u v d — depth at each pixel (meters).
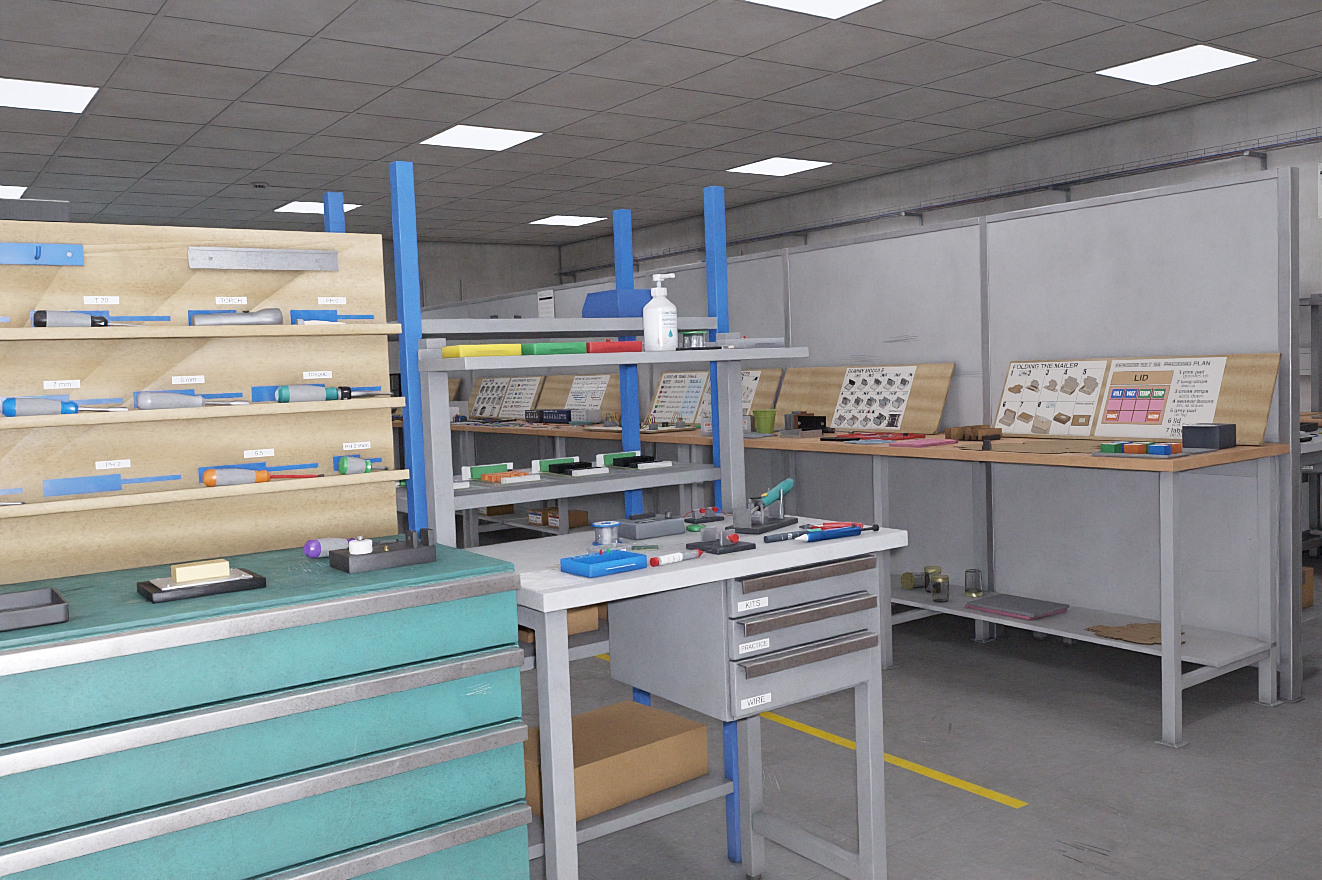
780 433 4.777
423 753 1.559
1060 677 4.013
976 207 7.833
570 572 1.843
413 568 1.670
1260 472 3.587
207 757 1.414
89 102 5.435
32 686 1.297
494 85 5.420
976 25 4.734
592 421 6.413
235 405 1.793
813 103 6.070
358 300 1.976
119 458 1.757
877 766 2.202
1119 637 3.720
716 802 2.995
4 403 1.628
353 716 1.525
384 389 2.009
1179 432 3.734
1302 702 3.630
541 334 2.448
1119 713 3.592
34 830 1.303
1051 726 3.494
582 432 5.814
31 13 4.119
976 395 4.593
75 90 5.210
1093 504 4.184
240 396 1.862
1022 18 4.669
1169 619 3.264
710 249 2.547
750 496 5.835
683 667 2.067
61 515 1.711
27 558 1.686
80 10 4.108
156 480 1.789
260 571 1.697
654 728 2.653
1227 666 3.451
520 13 4.335
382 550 1.696
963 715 3.634
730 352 2.216
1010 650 4.402
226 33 4.449
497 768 1.657
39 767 1.281
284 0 4.089
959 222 4.599
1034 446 3.797
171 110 5.662
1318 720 3.452
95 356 1.733
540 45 4.782
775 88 5.700
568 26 4.533
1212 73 5.750
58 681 1.313
